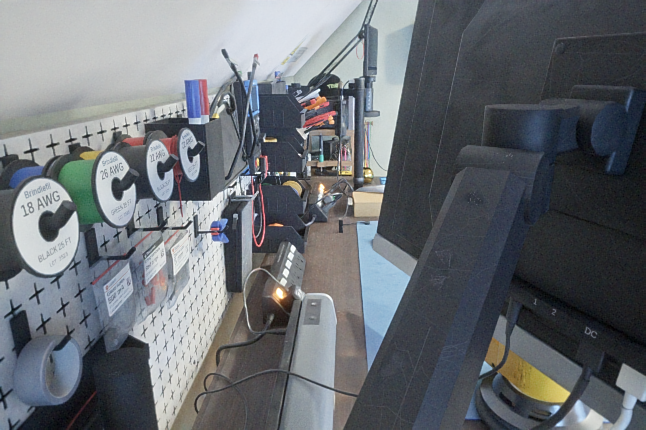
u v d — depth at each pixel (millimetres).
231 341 769
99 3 320
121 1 342
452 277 194
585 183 297
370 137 2283
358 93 1577
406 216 531
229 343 745
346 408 615
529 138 241
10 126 343
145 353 347
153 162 374
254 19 721
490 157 232
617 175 278
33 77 324
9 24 260
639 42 269
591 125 250
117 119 460
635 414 297
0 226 221
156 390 558
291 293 807
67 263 253
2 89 305
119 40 390
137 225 505
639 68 268
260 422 593
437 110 486
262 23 789
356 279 990
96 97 445
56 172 295
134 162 367
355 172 1670
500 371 600
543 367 362
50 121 390
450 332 181
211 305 790
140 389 334
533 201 223
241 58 875
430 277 198
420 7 536
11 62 290
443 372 175
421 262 208
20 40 280
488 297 195
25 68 308
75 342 345
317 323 691
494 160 230
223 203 865
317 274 1016
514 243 218
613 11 291
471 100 404
